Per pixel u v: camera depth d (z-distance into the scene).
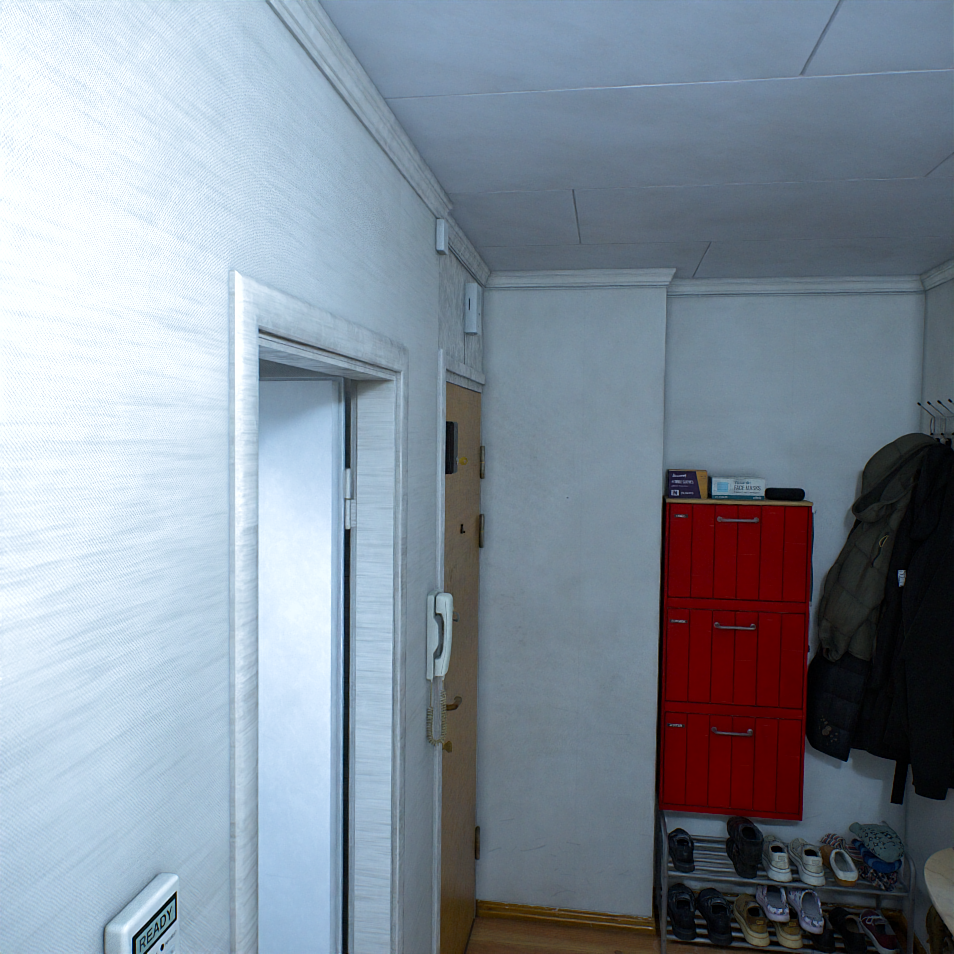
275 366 2.056
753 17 1.204
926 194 2.062
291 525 1.781
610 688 3.130
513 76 1.412
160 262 0.833
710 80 1.418
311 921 1.806
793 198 2.110
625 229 2.447
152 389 0.823
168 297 0.849
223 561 0.983
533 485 3.142
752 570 3.069
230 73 0.976
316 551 1.765
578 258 2.856
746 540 3.067
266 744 1.822
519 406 3.136
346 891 2.088
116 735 0.773
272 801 1.823
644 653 3.105
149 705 0.829
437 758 2.242
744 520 3.028
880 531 2.875
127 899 0.797
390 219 1.696
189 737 0.910
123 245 0.769
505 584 3.175
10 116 0.621
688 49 1.306
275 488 1.789
